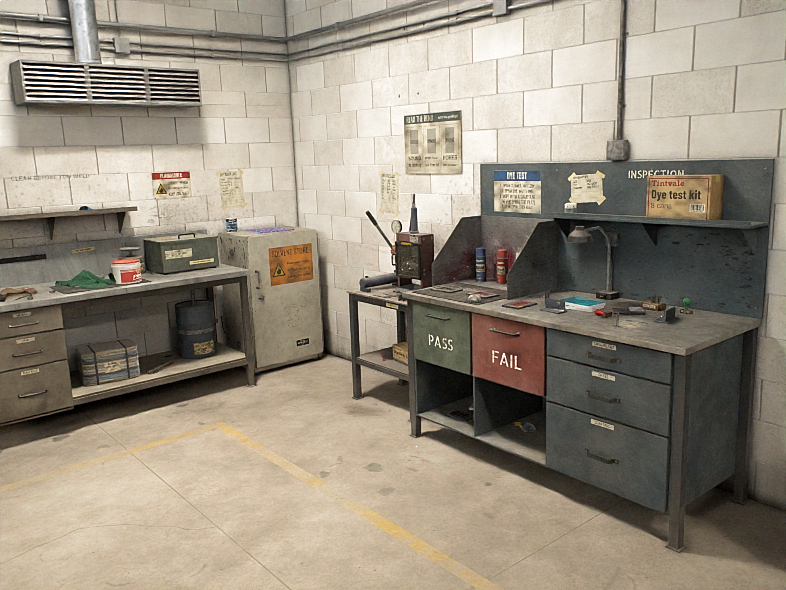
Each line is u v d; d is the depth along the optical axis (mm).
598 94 3701
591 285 3883
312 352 5847
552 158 3987
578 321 3280
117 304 5263
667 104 3420
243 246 5382
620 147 3597
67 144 4903
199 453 4142
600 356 3085
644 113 3518
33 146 4771
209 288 5639
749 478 3387
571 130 3862
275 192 5998
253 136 5798
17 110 4682
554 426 3387
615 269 3750
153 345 5481
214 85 5529
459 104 4479
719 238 3296
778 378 3212
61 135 4871
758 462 3342
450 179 4643
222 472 3880
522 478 3684
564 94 3862
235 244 5480
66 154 4907
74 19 4657
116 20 5006
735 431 3309
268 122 5874
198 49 5411
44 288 4662
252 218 5888
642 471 3045
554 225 3976
